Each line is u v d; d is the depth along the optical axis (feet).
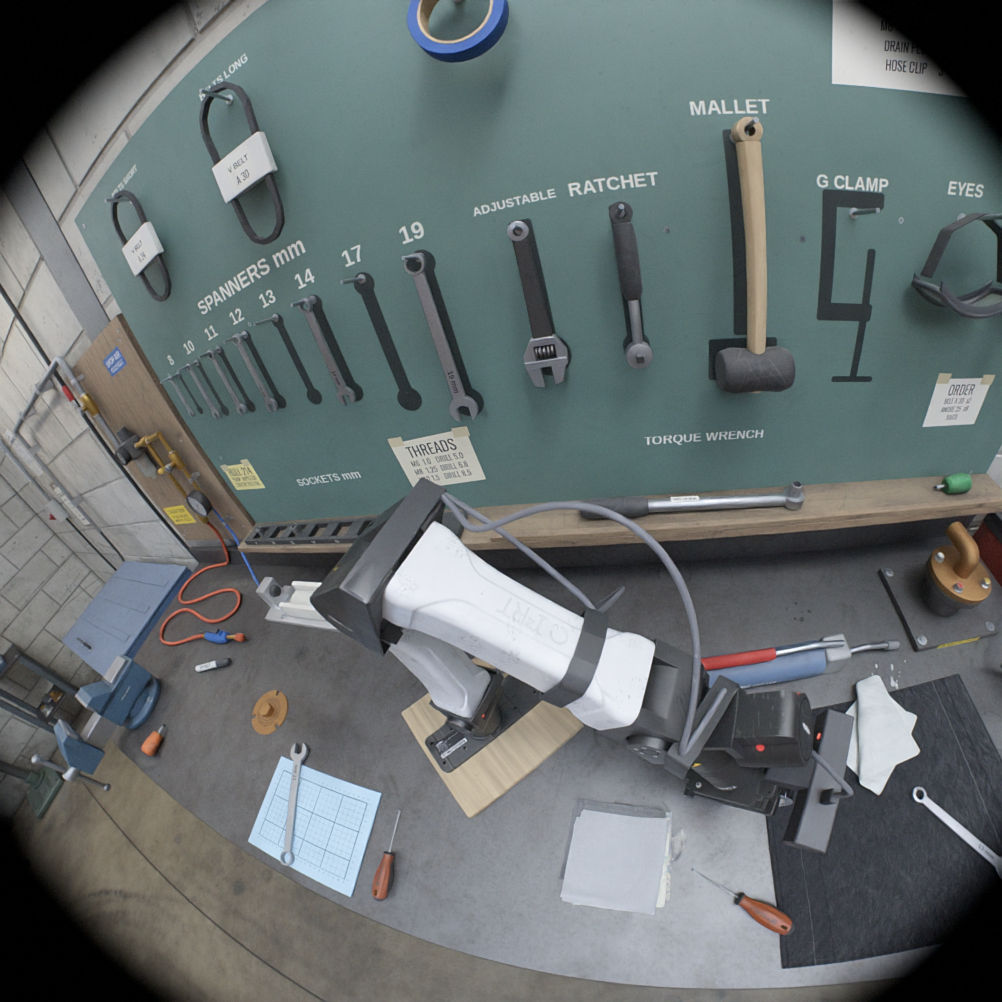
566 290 1.437
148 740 1.843
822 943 0.675
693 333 1.453
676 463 1.918
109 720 1.879
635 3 0.627
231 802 1.586
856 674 1.429
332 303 1.593
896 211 0.848
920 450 1.485
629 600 2.209
